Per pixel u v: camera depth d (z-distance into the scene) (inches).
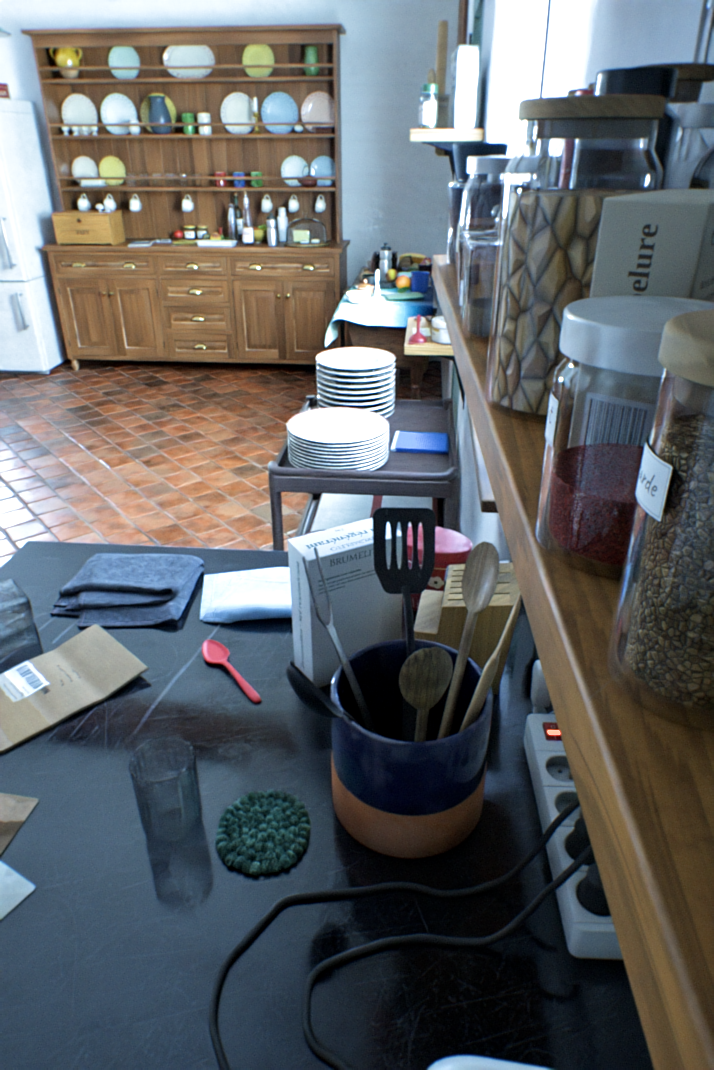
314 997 24.76
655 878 5.86
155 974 25.46
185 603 45.65
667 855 6.04
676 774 6.82
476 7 105.89
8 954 26.11
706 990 5.08
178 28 182.64
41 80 192.65
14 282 201.13
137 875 28.92
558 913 27.43
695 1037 4.90
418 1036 23.66
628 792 6.63
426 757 26.83
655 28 27.47
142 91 199.42
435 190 205.02
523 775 33.44
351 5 186.31
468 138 76.36
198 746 35.12
